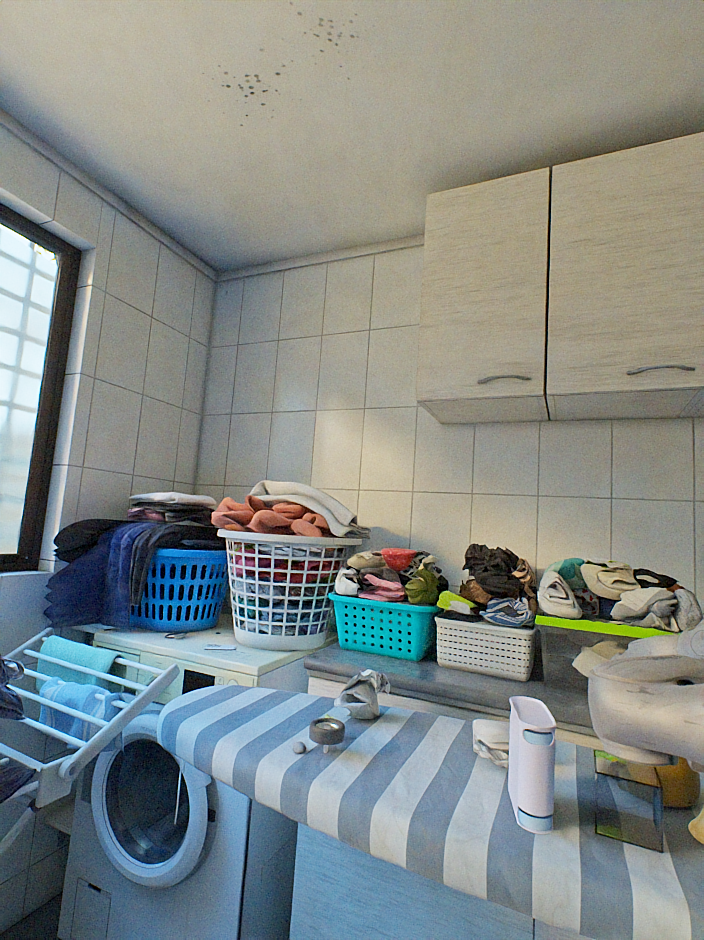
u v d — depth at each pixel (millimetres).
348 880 1101
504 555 1374
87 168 1572
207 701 1004
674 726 365
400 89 1214
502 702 997
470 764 807
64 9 1079
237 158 1482
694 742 355
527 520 1527
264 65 1176
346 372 1858
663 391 1170
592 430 1485
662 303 1175
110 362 1698
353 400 1830
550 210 1402
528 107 1241
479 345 1344
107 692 1119
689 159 1193
